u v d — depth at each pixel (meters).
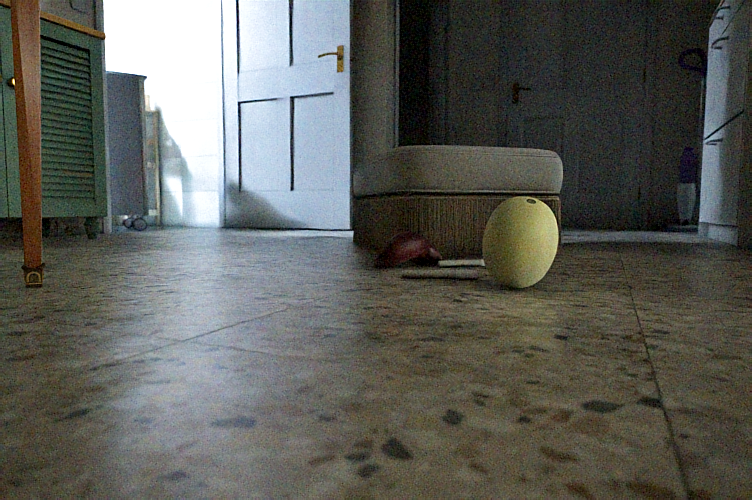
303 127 3.169
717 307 0.672
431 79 4.053
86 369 0.402
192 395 0.347
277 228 3.417
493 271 0.812
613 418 0.311
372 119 3.094
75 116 2.028
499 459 0.259
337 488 0.232
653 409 0.325
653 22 3.479
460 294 0.769
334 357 0.438
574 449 0.270
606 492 0.229
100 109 2.109
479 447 0.272
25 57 0.787
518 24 3.851
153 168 3.766
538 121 3.850
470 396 0.347
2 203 1.781
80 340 0.491
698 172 3.242
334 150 3.076
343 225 3.086
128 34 3.851
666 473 0.246
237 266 1.134
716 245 1.899
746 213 1.735
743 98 1.737
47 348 0.462
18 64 0.784
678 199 3.304
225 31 3.343
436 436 0.285
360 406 0.328
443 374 0.393
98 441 0.277
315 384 0.369
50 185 1.938
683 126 3.461
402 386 0.366
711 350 0.464
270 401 0.336
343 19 2.992
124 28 3.863
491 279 0.937
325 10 3.051
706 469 0.250
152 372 0.395
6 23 1.771
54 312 0.623
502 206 0.787
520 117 3.892
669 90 3.480
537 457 0.261
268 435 0.286
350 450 0.268
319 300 0.713
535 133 3.859
